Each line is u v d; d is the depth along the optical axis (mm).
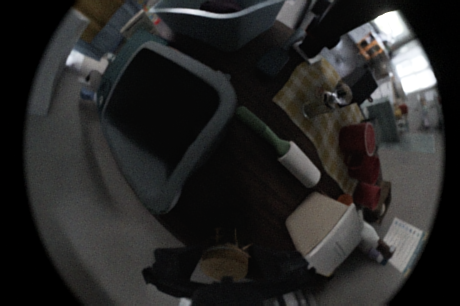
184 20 149
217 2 147
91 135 180
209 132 74
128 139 108
